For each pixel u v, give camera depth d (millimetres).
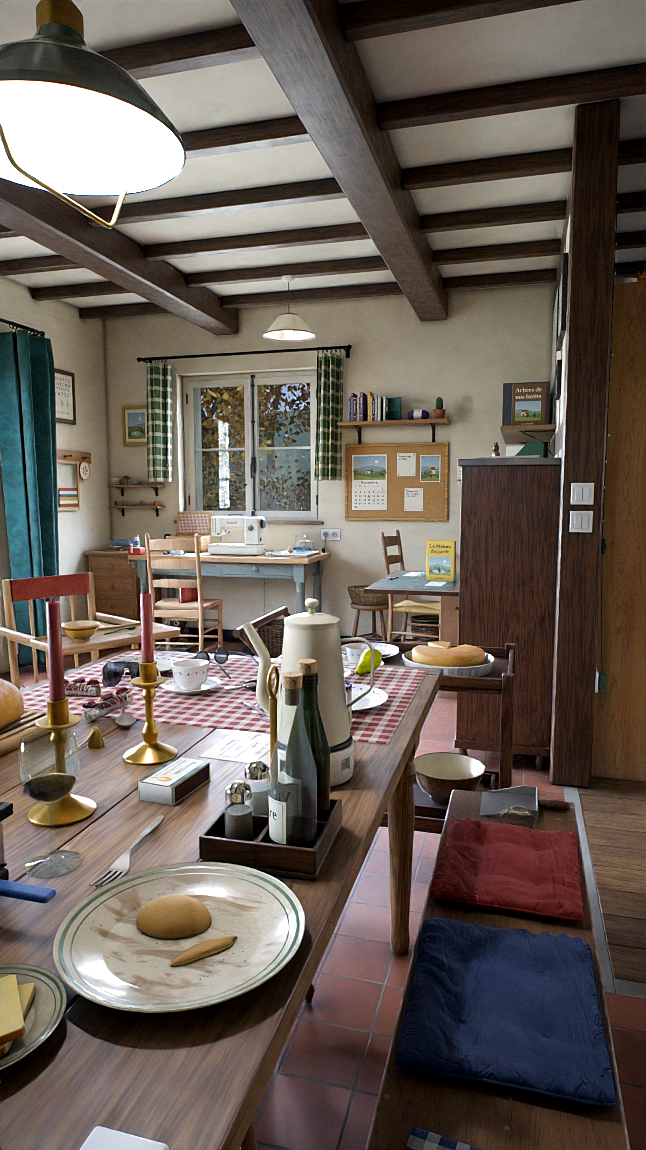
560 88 2503
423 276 4141
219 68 2455
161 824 1004
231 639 5927
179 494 5925
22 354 4602
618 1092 915
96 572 5744
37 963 707
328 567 5641
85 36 2282
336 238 3890
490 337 5118
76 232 3578
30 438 4666
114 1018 632
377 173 2811
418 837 2541
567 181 3349
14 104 1098
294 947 695
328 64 2098
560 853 1445
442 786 2130
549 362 5030
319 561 5490
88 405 5761
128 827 995
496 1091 916
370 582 5562
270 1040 608
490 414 5178
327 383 5375
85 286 4943
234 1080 565
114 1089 557
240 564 5232
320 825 921
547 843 1503
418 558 5439
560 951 1143
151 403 5691
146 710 1253
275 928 740
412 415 5184
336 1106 1425
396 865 1852
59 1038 609
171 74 2489
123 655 2058
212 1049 596
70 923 737
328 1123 1386
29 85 1084
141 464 5984
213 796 1097
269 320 5546
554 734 2969
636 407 2875
